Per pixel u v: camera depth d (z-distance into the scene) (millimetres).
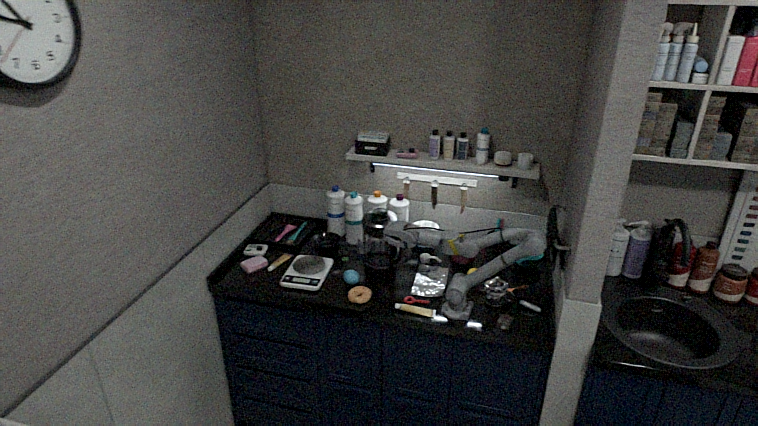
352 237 2350
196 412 2125
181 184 1865
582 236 1597
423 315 1911
